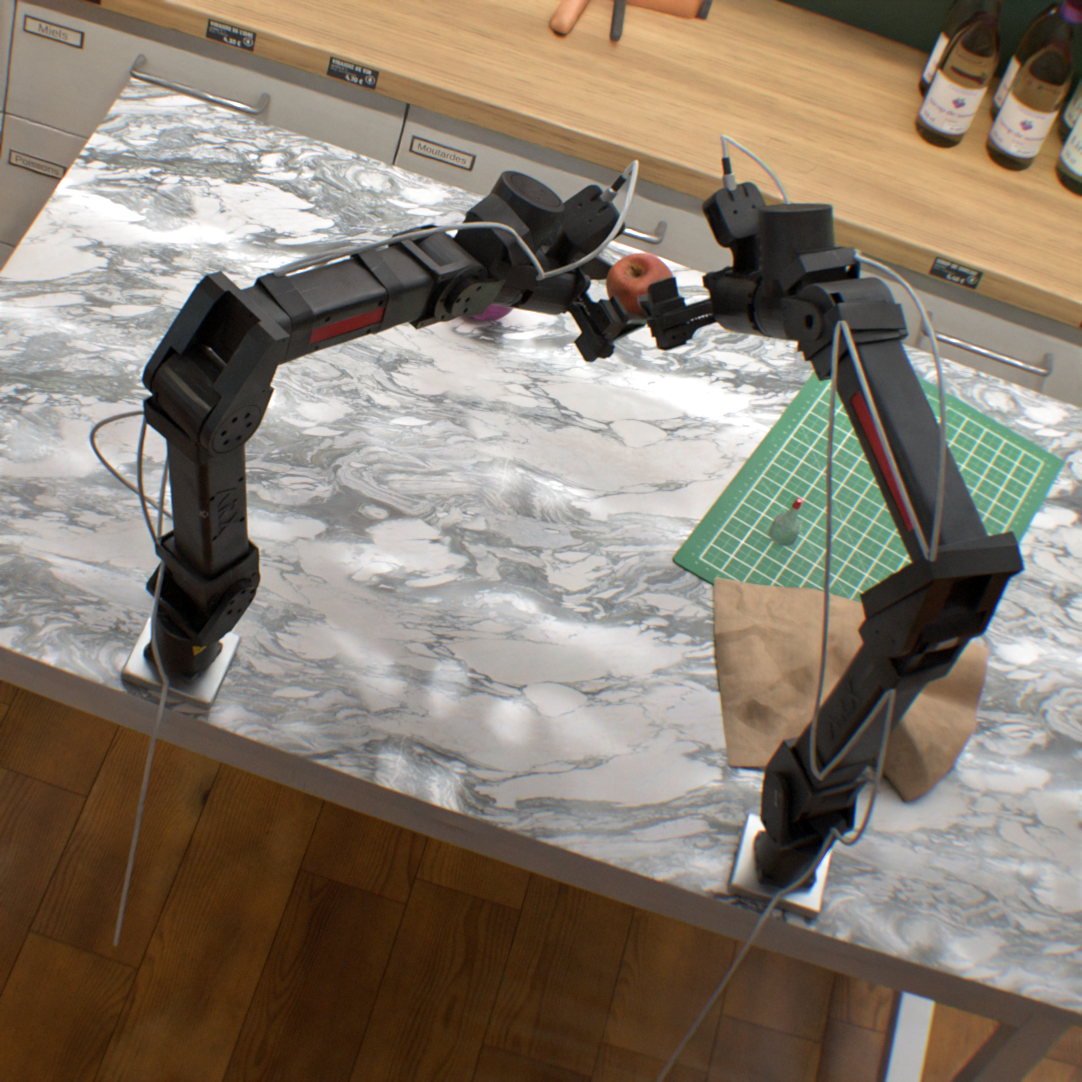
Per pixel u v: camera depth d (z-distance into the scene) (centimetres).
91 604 206.2
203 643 195.2
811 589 223.4
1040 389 267.2
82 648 202.4
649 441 236.0
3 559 207.7
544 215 188.9
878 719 180.6
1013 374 266.8
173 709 199.7
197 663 199.3
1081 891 204.3
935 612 168.5
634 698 211.1
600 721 208.4
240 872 271.8
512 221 188.5
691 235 265.7
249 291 173.4
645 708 210.5
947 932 198.2
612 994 269.4
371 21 264.4
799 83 273.5
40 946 258.5
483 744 203.8
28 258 236.8
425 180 258.9
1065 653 226.1
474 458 229.2
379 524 220.3
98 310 233.4
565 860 198.5
